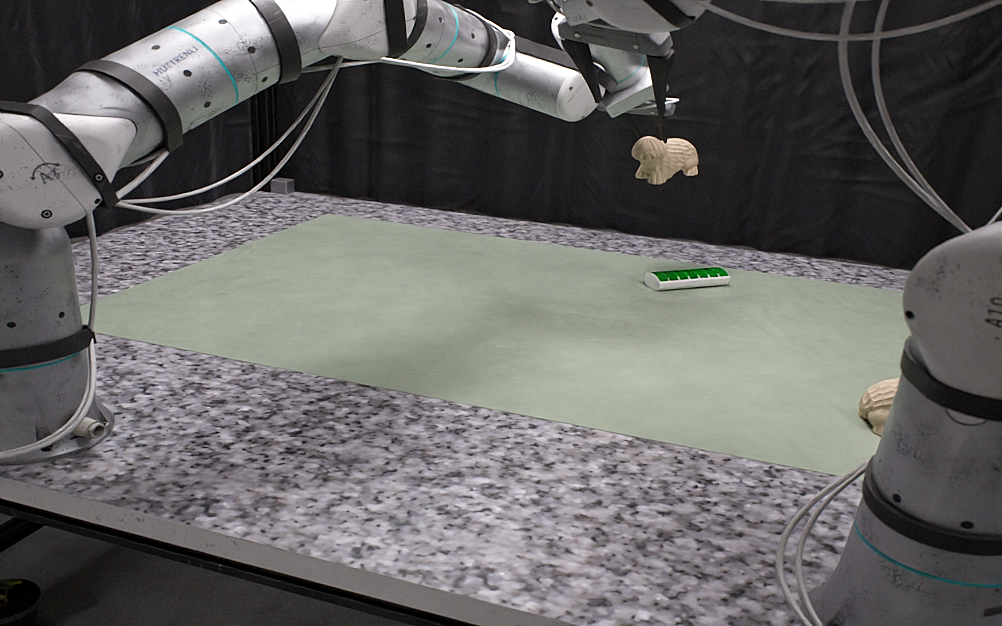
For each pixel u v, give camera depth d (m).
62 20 1.574
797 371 1.287
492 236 1.892
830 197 1.803
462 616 0.795
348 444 1.027
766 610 0.785
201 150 1.984
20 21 1.496
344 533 0.863
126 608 1.773
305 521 0.878
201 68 0.876
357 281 1.572
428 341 1.327
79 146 0.805
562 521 0.900
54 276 0.912
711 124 1.826
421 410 1.116
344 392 1.154
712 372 1.269
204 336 1.304
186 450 0.996
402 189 2.117
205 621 1.748
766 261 1.815
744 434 1.095
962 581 0.657
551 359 1.286
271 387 1.157
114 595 1.807
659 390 1.204
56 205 0.814
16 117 0.775
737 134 1.808
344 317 1.404
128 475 0.942
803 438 1.093
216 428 1.047
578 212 1.994
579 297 1.548
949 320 0.589
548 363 1.272
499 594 0.788
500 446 1.039
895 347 1.396
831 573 0.840
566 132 1.933
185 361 1.221
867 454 1.062
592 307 1.503
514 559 0.837
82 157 0.810
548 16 1.839
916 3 1.627
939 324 0.594
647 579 0.818
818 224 1.832
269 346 1.281
